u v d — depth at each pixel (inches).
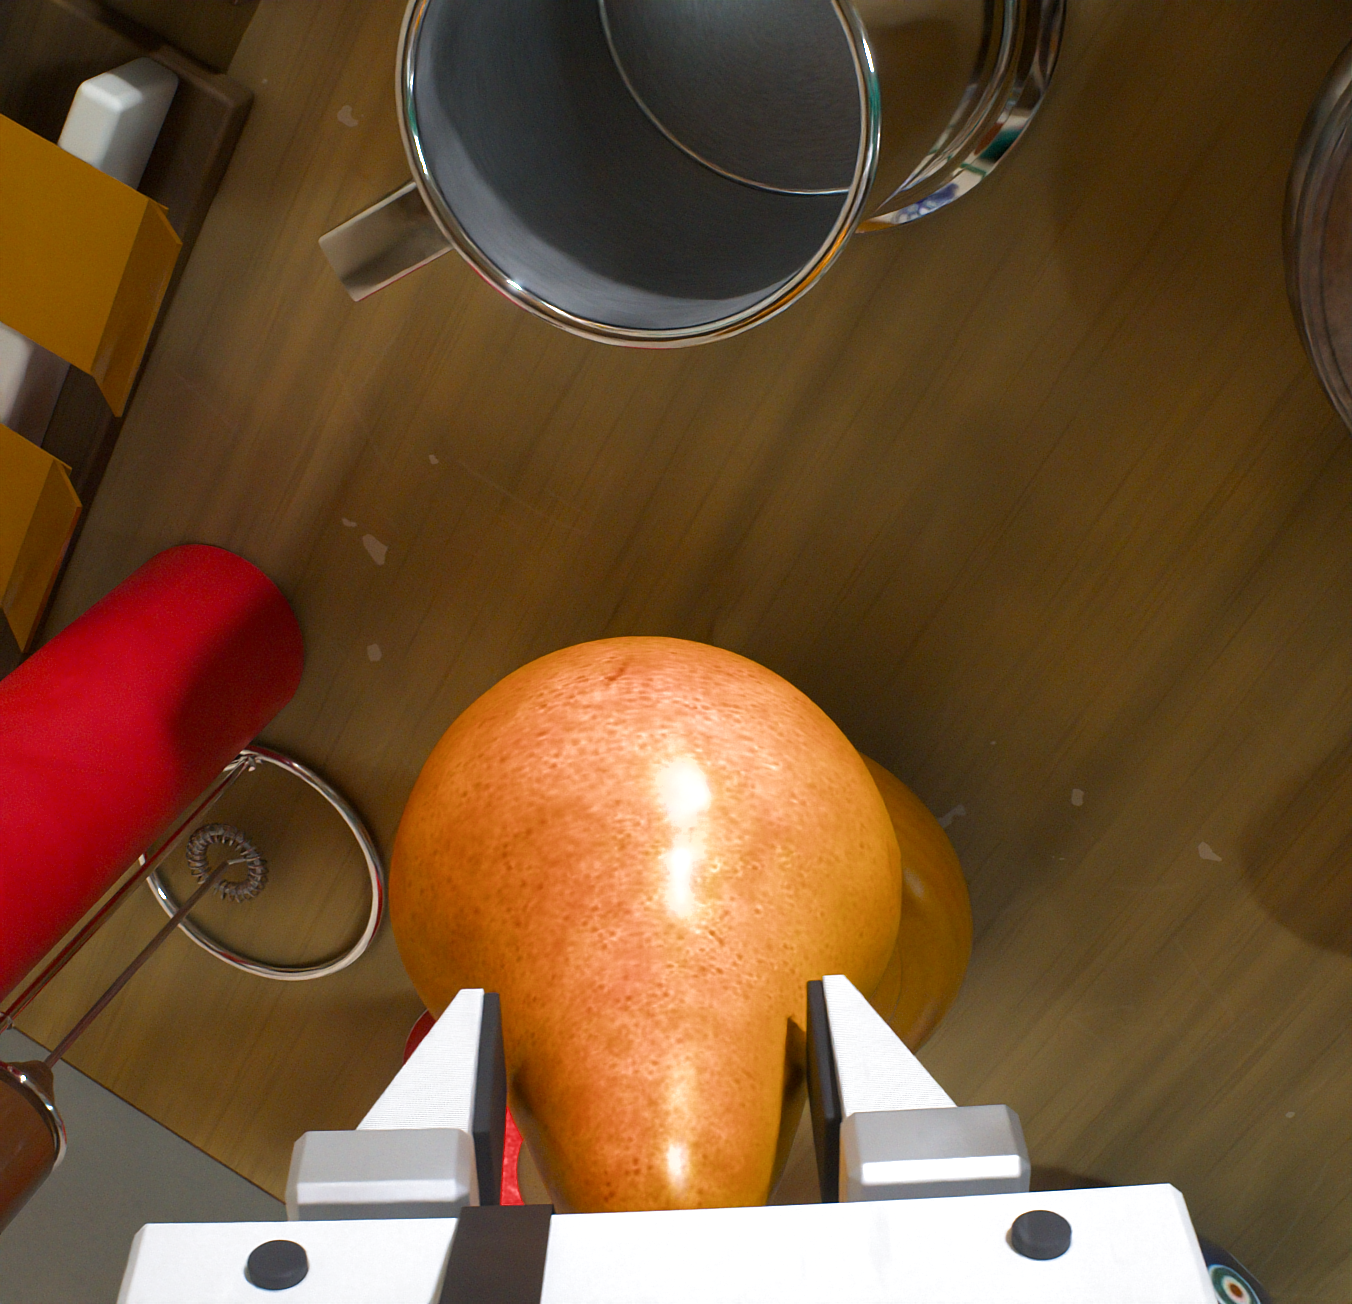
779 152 18.35
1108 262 18.36
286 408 21.42
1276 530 18.95
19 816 18.30
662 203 17.36
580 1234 8.64
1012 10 16.99
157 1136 36.37
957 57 15.68
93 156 18.92
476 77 15.48
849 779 11.84
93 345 19.75
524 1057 10.86
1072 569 19.70
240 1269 8.48
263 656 21.76
